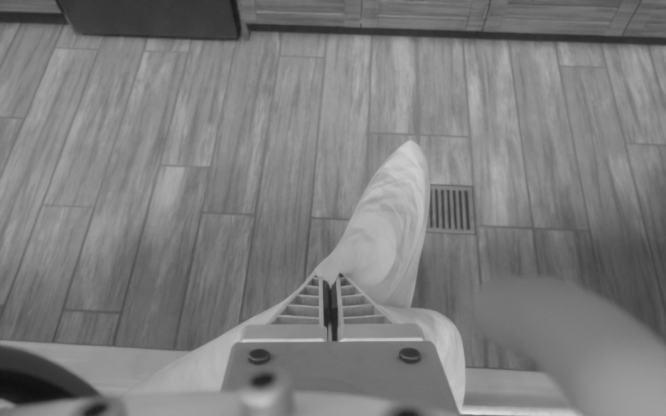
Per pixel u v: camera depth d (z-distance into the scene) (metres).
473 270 1.510
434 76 1.853
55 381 0.063
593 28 1.786
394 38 1.942
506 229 1.570
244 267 1.523
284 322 0.206
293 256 1.537
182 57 1.910
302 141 1.729
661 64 1.867
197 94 1.828
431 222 1.590
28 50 1.936
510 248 1.541
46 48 1.939
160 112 1.793
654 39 1.890
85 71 1.884
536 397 0.573
